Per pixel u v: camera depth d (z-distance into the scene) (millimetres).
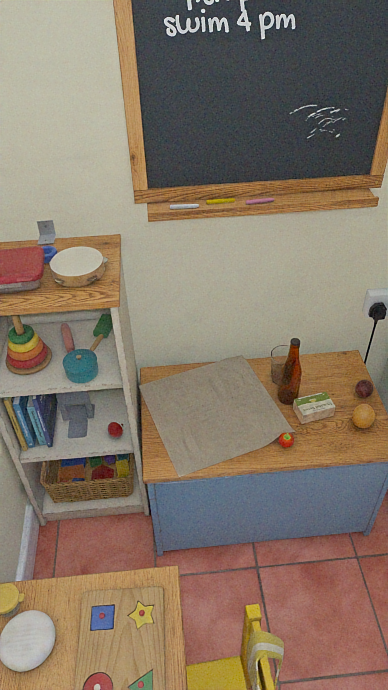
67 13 1068
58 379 1385
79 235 1404
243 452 1447
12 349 1371
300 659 1485
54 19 1073
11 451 1513
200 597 1612
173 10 1069
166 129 1226
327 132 1265
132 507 1770
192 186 1321
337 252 1515
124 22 1068
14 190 1305
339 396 1586
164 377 1657
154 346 1692
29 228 1377
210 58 1134
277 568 1671
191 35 1102
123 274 1459
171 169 1291
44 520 1774
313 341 1741
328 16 1102
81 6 1062
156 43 1106
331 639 1521
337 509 1611
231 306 1612
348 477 1498
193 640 1526
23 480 1611
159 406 1571
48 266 1285
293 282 1572
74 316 1547
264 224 1433
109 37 1103
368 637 1522
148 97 1176
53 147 1244
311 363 1687
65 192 1321
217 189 1328
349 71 1178
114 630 1091
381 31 1129
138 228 1406
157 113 1200
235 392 1605
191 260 1488
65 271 1217
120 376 1388
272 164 1306
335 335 1732
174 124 1220
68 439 1592
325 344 1756
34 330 1527
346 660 1481
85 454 1556
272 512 1588
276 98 1202
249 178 1325
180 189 1319
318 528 1680
